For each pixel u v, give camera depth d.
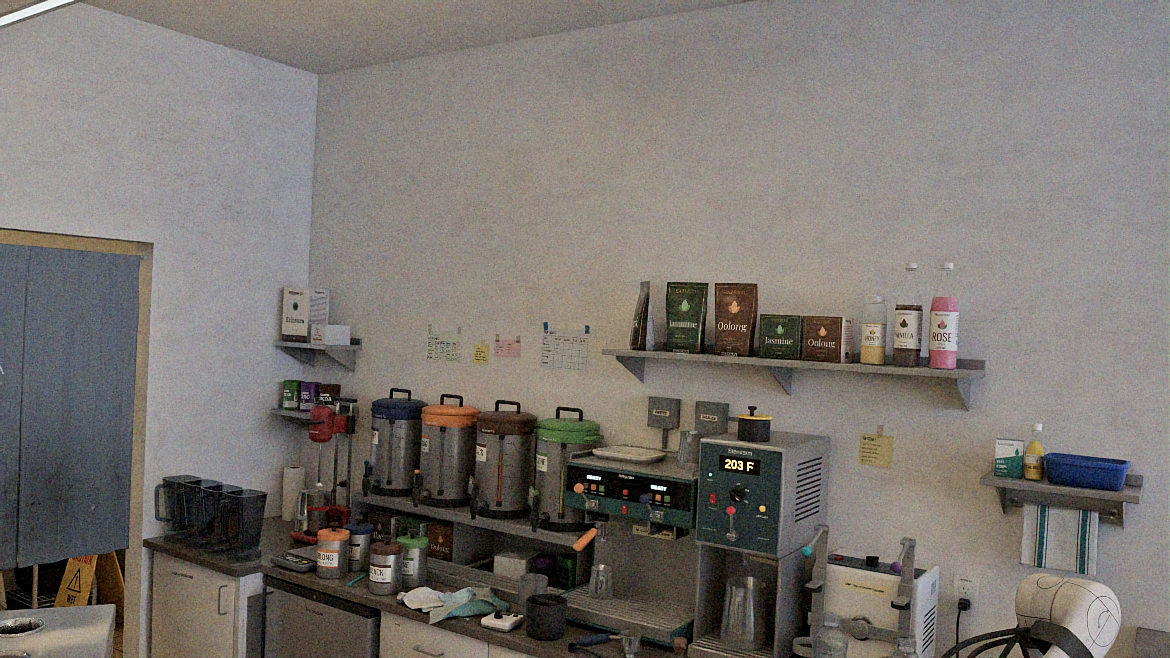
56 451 3.291
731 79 3.029
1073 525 2.372
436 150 3.756
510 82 3.549
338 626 3.064
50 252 3.250
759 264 2.960
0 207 3.062
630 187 3.236
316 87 4.173
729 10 3.038
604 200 3.296
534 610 2.650
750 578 2.669
